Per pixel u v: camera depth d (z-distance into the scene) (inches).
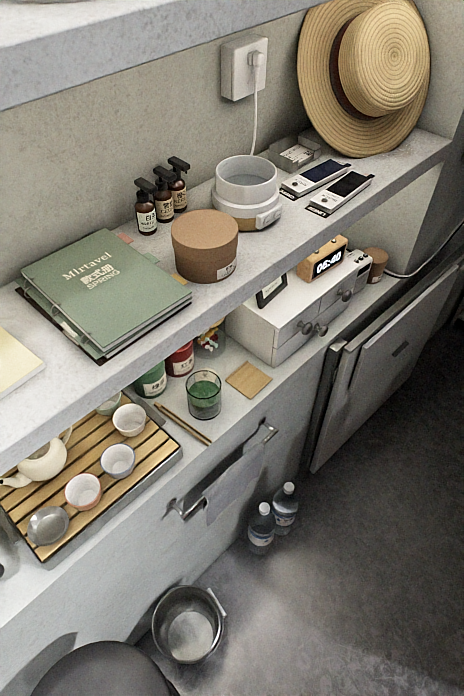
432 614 61.84
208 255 29.51
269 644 59.64
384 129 42.03
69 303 28.42
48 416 24.72
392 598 63.05
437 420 80.83
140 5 16.57
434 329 90.58
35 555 34.47
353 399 63.13
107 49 16.42
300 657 58.75
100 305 28.32
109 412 40.96
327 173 39.27
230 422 43.78
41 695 36.42
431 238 56.71
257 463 47.39
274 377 47.14
